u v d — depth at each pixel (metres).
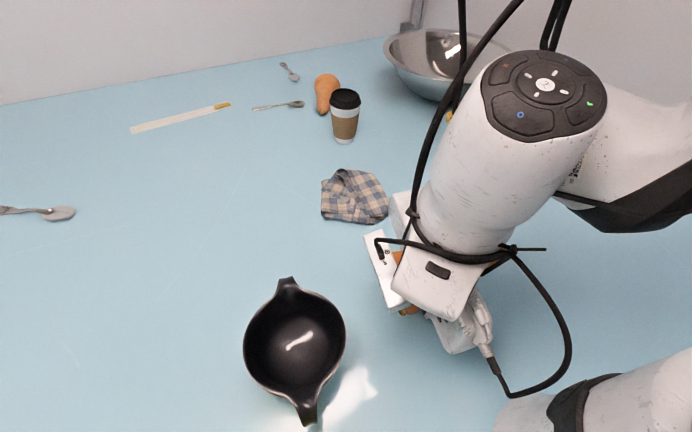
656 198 0.209
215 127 0.715
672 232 0.552
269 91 0.839
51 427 0.330
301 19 0.964
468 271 0.264
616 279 0.482
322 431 0.337
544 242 0.525
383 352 0.395
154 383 0.362
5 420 0.333
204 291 0.441
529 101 0.168
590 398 0.239
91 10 0.714
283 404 0.353
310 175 0.616
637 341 0.417
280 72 0.918
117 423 0.335
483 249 0.251
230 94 0.819
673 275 0.491
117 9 0.735
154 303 0.427
